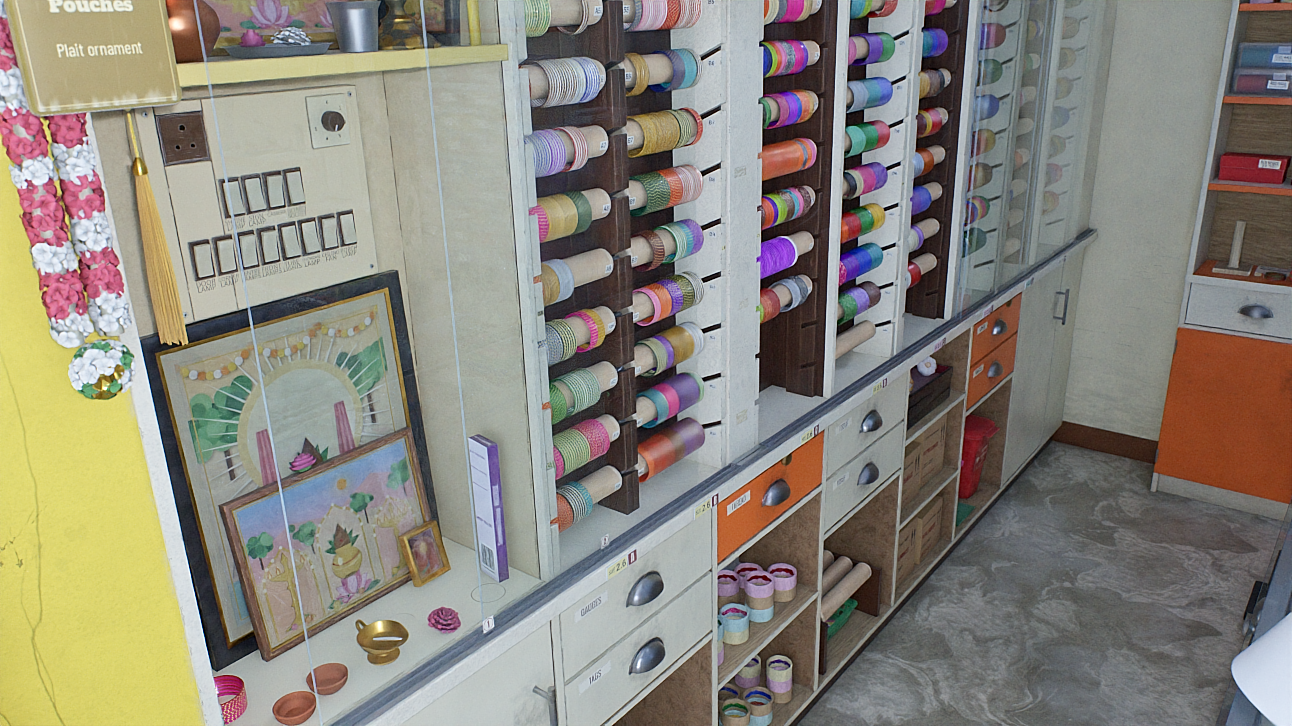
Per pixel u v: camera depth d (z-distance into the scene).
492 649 1.397
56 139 0.835
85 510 0.946
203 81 0.958
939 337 2.600
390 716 1.263
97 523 0.957
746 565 2.442
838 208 2.067
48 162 0.828
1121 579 3.094
